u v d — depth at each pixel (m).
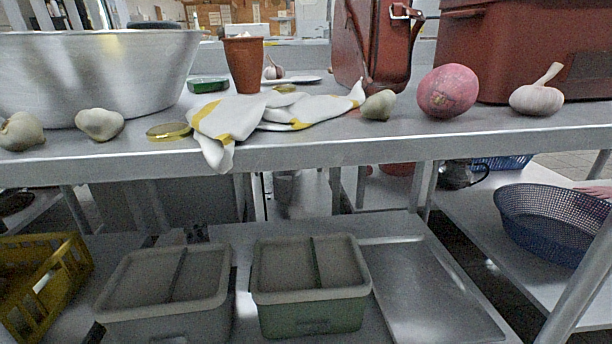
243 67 0.549
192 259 0.784
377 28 0.450
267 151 0.311
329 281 0.700
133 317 0.623
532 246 0.855
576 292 0.537
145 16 6.143
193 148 0.306
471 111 0.409
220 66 0.917
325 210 1.401
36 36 0.285
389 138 0.319
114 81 0.360
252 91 0.583
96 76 0.342
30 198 1.588
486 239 0.946
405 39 0.463
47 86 0.328
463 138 0.327
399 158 0.331
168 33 0.372
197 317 0.660
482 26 0.419
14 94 0.330
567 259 0.796
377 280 0.896
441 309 0.796
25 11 3.703
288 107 0.437
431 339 0.720
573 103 0.434
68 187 1.126
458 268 0.935
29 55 0.296
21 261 0.940
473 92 0.340
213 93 0.601
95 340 0.969
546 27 0.373
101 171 0.304
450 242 1.363
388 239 1.057
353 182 1.534
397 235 1.096
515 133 0.330
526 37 0.377
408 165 1.509
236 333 0.753
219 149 0.300
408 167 1.520
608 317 0.681
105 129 0.324
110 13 4.501
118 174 0.307
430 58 0.968
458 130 0.334
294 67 0.940
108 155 0.298
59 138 0.351
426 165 1.700
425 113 0.407
